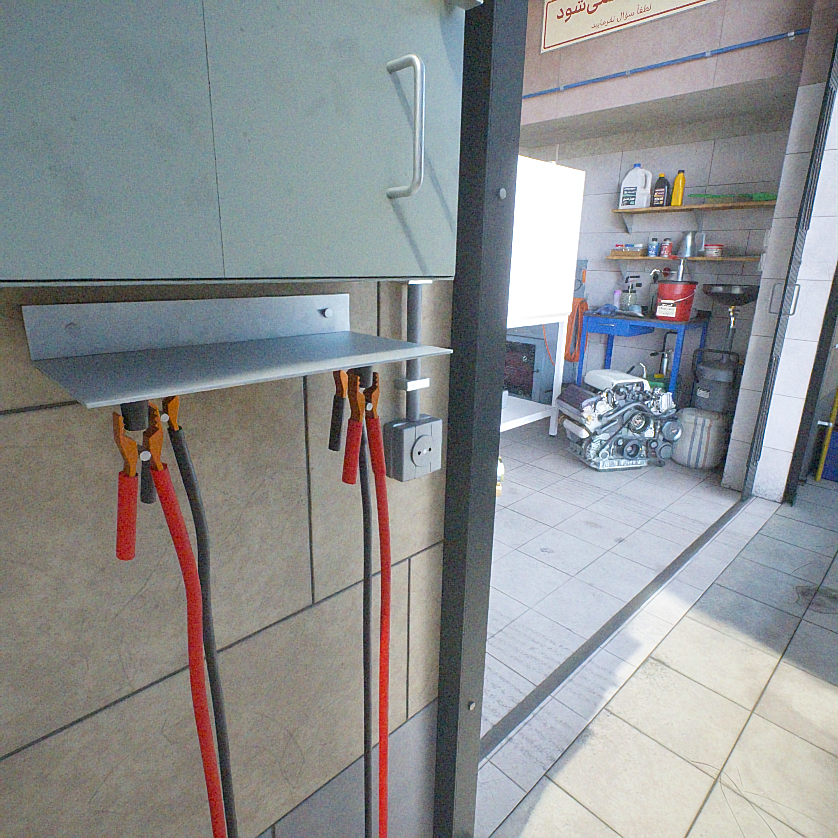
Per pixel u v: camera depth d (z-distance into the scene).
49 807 0.488
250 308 0.515
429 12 0.421
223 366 0.398
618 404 3.077
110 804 0.529
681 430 3.149
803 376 2.653
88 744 0.501
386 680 0.585
